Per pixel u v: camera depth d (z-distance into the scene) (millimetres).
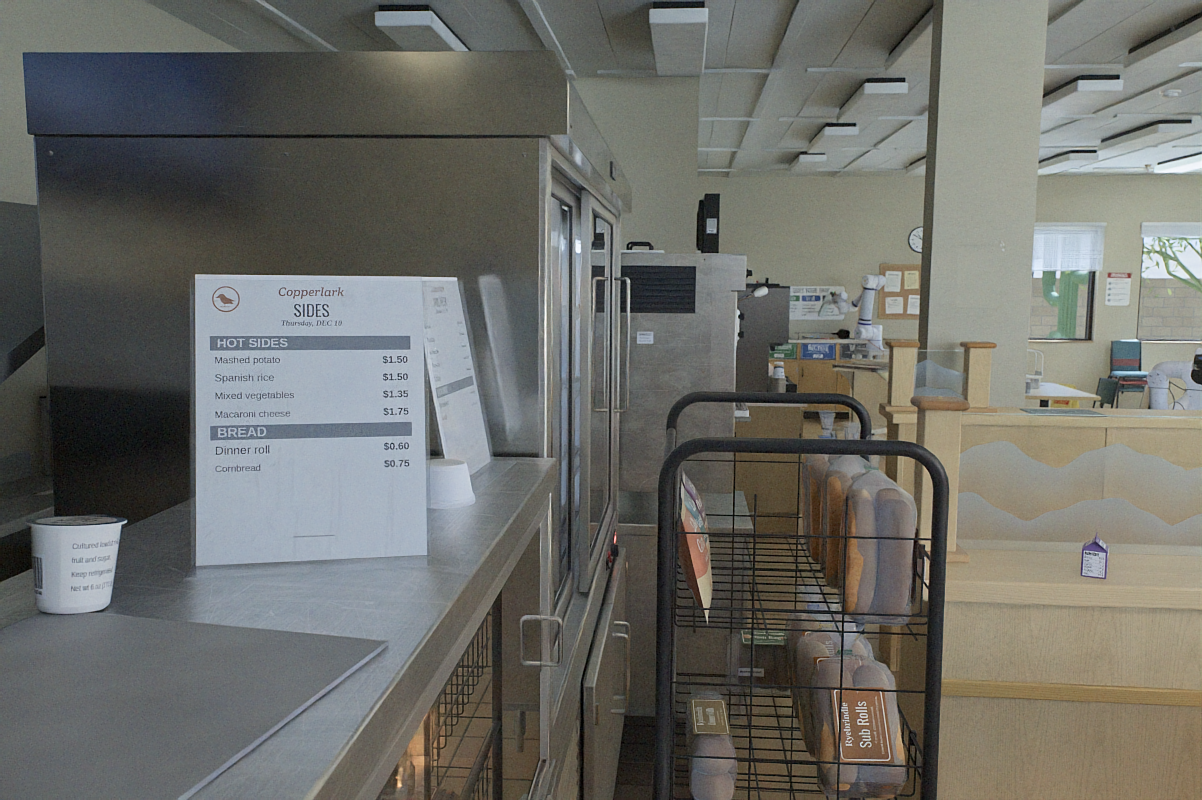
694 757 1573
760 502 7037
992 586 2511
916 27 5202
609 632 2773
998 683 2563
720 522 3610
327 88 1600
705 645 3612
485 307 1630
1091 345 13030
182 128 1625
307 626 830
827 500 1770
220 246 1652
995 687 2564
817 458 1964
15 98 4081
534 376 1637
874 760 1605
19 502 3663
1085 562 2554
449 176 1612
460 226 1619
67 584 837
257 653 758
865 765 1554
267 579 958
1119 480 4403
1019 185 4596
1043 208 12890
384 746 697
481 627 1094
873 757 1608
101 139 1647
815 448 1497
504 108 1583
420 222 1623
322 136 1623
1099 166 11812
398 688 729
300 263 1645
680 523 1587
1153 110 7976
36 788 560
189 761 590
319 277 1031
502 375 1640
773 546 6671
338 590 925
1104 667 2553
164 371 1682
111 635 796
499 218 1613
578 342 3417
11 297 2228
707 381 3568
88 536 841
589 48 5911
